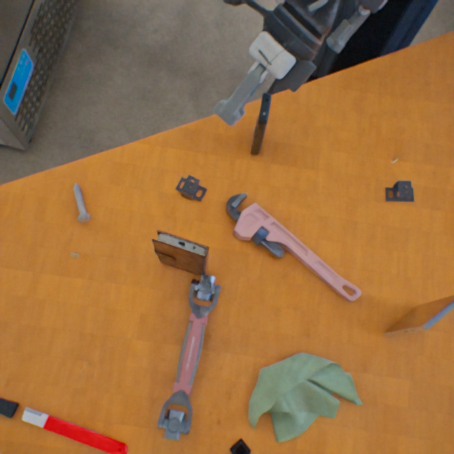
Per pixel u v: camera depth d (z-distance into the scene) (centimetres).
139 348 82.9
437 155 95.0
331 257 88.8
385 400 83.1
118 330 83.5
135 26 198.9
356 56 149.4
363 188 92.4
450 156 95.1
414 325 74.0
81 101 189.5
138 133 187.6
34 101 171.6
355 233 90.2
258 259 87.9
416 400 83.4
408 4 125.0
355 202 91.7
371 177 93.1
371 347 85.2
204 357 83.2
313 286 87.3
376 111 96.6
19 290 84.2
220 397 81.7
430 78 99.0
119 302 84.6
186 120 190.1
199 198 89.9
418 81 98.7
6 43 146.6
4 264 85.2
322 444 80.8
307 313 86.0
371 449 81.1
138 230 88.0
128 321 83.9
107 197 89.2
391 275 88.6
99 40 196.4
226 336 84.2
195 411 81.0
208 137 93.3
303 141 94.2
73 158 183.6
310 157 93.4
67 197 88.8
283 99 96.1
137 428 79.9
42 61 170.7
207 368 82.7
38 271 85.2
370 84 98.0
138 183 90.2
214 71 196.1
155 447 79.3
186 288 85.9
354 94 97.3
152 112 190.1
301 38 55.7
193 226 88.7
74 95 190.0
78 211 88.2
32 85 167.6
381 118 96.3
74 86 190.9
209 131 93.6
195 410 81.0
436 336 86.3
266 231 86.9
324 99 96.6
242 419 81.1
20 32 154.5
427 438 82.1
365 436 81.5
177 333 83.9
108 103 190.0
